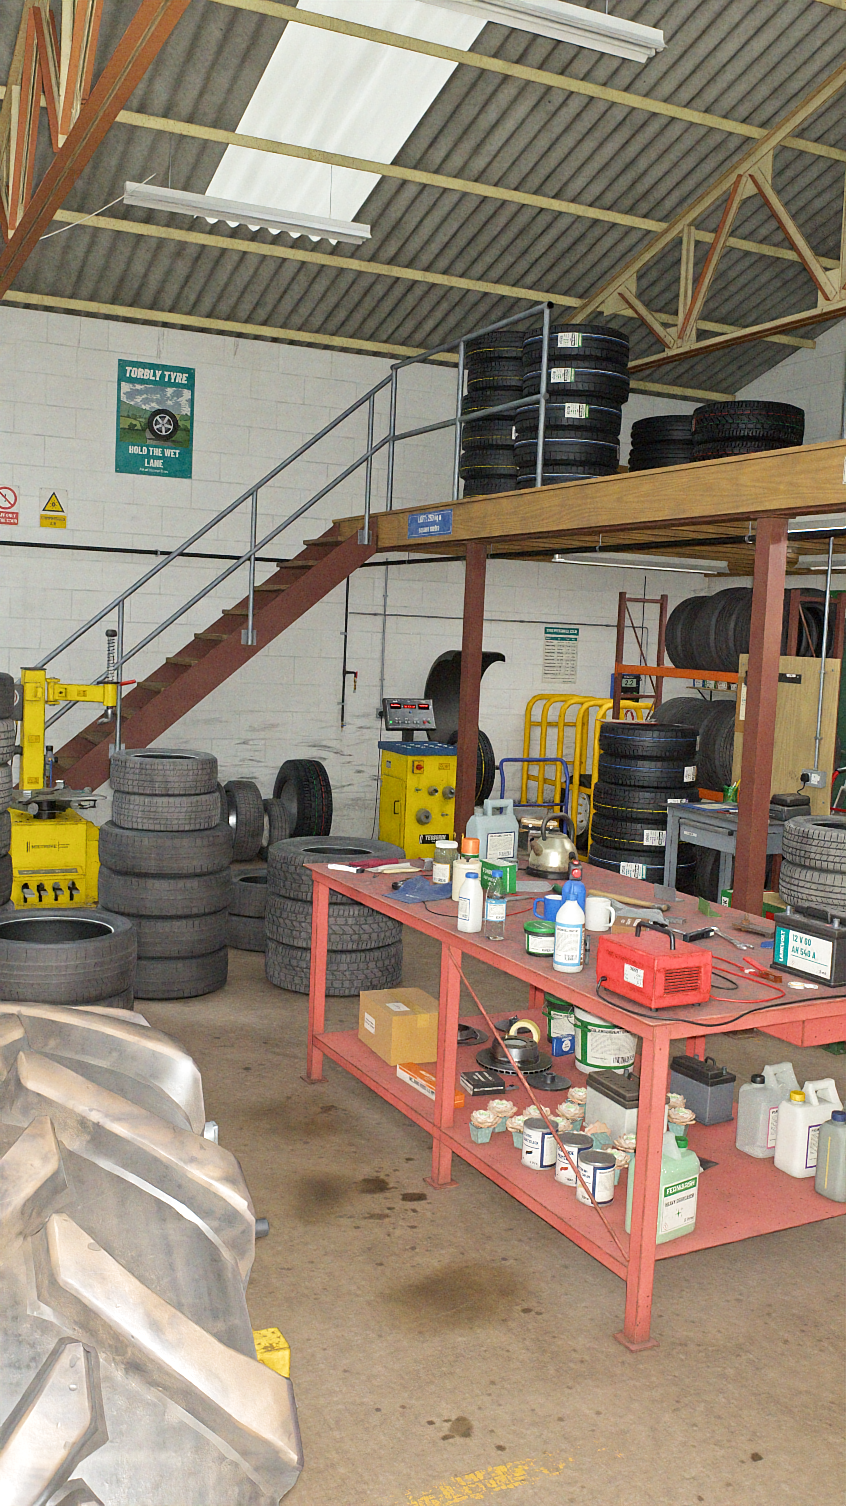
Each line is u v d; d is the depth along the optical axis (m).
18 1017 1.508
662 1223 3.483
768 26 7.157
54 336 9.497
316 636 10.596
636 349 10.871
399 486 10.775
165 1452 1.123
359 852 7.010
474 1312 3.480
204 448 10.052
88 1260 1.170
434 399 10.832
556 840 5.105
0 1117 1.348
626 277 9.382
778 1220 3.667
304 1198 4.137
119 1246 1.238
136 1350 1.137
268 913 6.561
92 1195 1.277
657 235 8.959
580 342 7.979
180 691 9.234
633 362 9.304
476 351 8.781
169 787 6.171
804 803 6.784
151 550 9.897
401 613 10.897
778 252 9.368
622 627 8.943
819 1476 2.833
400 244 8.974
